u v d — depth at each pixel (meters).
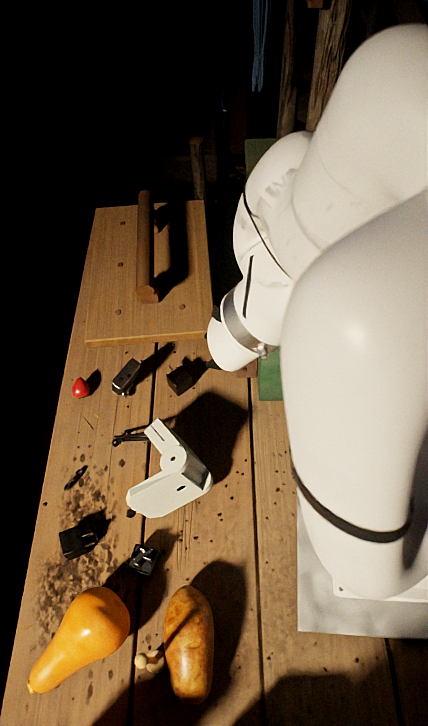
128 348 0.750
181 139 2.147
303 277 0.208
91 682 0.517
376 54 0.238
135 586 0.568
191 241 0.771
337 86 0.258
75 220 2.051
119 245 0.772
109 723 0.498
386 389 0.186
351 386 0.192
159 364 0.733
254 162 0.745
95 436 0.673
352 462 0.218
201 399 0.699
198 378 0.718
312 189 0.304
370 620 0.533
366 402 0.192
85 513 0.615
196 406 0.693
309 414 0.222
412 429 0.198
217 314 0.509
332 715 0.496
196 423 0.679
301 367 0.210
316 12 3.011
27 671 0.525
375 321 0.180
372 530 0.249
